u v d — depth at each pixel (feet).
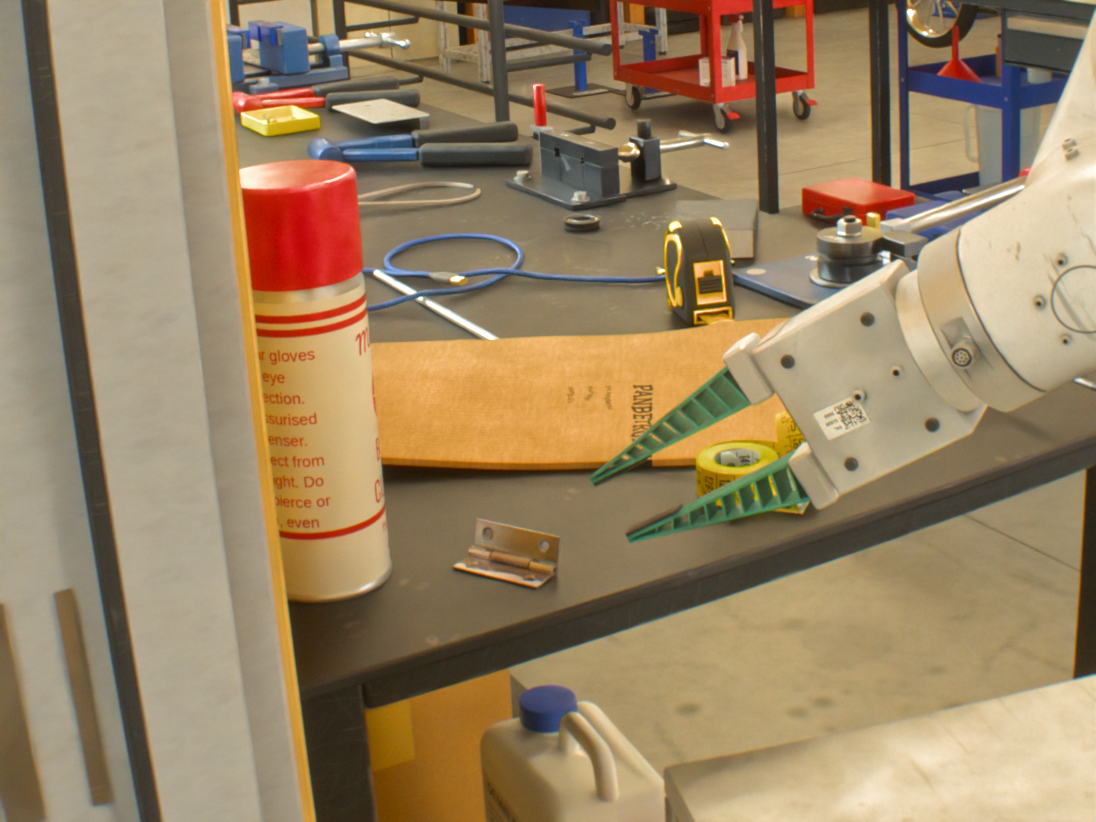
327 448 2.514
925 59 25.611
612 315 3.947
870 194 13.430
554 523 2.816
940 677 7.758
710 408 2.403
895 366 2.197
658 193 5.128
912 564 8.977
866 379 2.231
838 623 8.387
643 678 7.983
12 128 1.541
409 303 4.138
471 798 5.548
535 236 4.707
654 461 3.025
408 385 3.434
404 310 4.082
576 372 3.466
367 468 2.569
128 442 1.606
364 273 4.430
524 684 7.996
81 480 1.629
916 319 2.141
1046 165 2.168
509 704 5.557
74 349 1.562
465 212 5.033
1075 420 3.097
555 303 4.068
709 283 3.787
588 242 4.610
